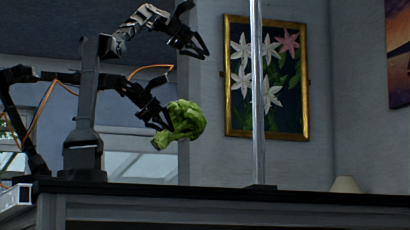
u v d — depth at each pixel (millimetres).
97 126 8191
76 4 6752
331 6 4925
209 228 2910
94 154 2547
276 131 4711
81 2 6711
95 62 2643
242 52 4719
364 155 4564
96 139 2561
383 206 2407
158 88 8471
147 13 2947
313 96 4827
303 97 4797
